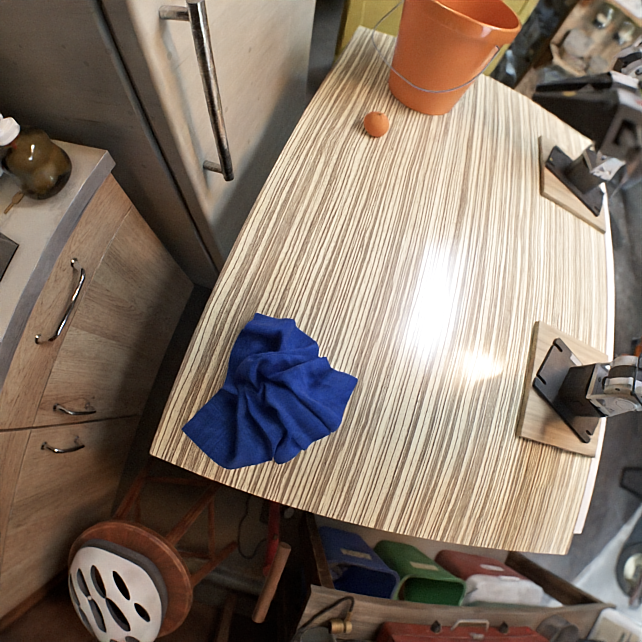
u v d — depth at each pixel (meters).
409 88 0.606
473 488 0.493
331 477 0.473
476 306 0.566
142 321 0.854
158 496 1.117
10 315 0.366
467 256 0.587
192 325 1.282
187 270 1.133
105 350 0.704
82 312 0.573
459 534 0.472
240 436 0.455
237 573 1.084
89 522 0.798
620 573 1.169
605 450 1.384
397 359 0.526
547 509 0.497
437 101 0.612
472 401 0.526
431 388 0.522
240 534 1.125
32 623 0.506
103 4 0.211
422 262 0.571
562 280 0.611
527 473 0.509
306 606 0.585
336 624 0.554
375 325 0.534
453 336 0.547
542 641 0.519
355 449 0.487
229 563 1.091
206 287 1.323
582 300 0.608
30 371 0.460
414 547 1.152
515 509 0.491
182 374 0.480
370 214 0.580
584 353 0.560
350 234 0.566
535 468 0.512
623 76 0.159
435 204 0.605
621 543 1.274
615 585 1.209
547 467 0.515
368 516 0.465
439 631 0.554
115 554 0.497
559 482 0.511
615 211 1.807
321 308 0.529
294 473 0.468
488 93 0.730
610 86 0.158
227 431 0.469
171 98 0.359
